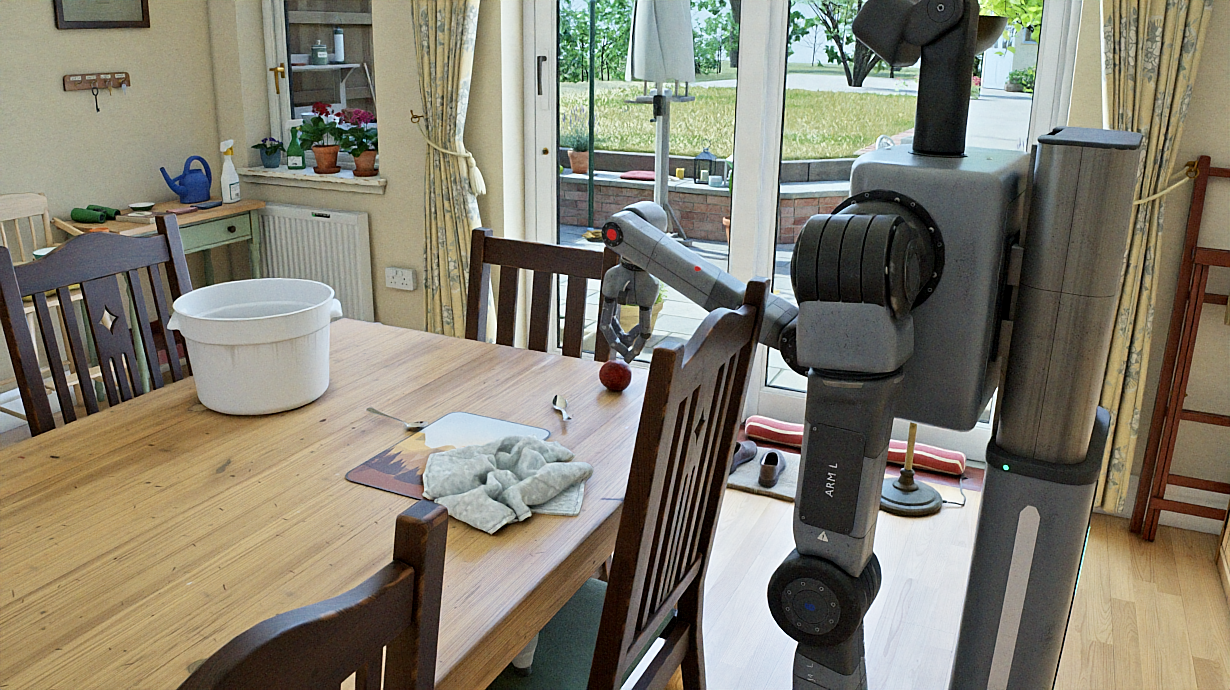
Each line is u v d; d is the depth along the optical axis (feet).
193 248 12.437
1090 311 3.101
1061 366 3.190
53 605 3.813
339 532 4.494
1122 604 8.262
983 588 3.498
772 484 10.376
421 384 6.448
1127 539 9.395
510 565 4.248
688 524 4.992
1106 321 3.124
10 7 10.805
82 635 3.627
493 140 12.028
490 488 4.610
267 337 5.641
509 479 4.774
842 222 2.965
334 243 13.234
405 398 6.193
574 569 4.425
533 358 7.010
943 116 3.421
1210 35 8.366
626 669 4.561
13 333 5.437
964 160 3.376
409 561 2.425
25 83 11.155
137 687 3.344
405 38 12.182
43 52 11.304
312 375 5.986
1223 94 8.452
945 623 8.018
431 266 12.451
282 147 13.992
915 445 10.972
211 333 5.584
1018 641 3.467
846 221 2.963
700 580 5.472
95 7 11.824
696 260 5.494
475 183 11.861
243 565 4.182
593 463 5.294
